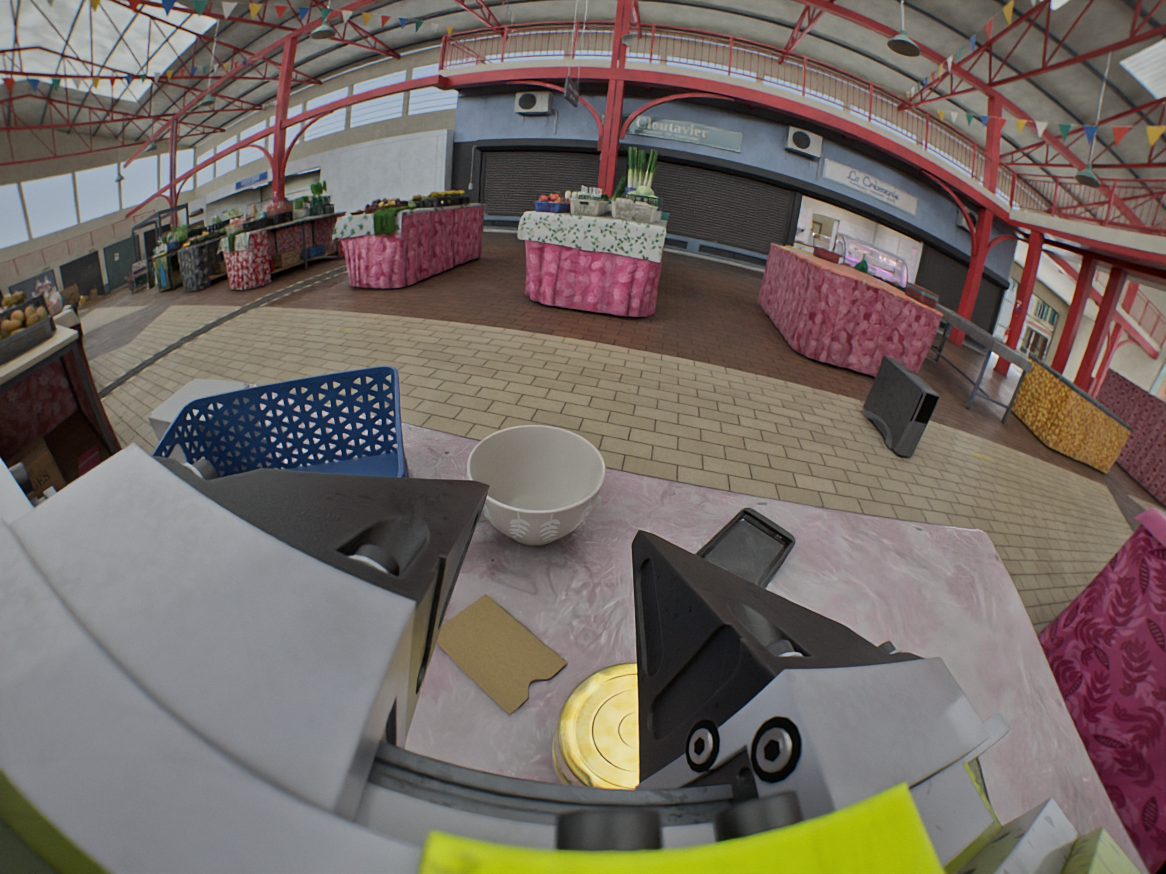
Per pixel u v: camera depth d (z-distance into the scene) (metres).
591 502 0.319
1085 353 3.032
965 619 0.258
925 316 2.727
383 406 0.409
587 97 7.082
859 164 6.256
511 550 0.353
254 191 12.203
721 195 7.761
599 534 0.380
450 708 0.220
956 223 5.868
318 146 12.376
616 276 3.424
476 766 0.185
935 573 0.325
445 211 4.406
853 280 2.826
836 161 6.429
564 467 0.396
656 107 6.916
